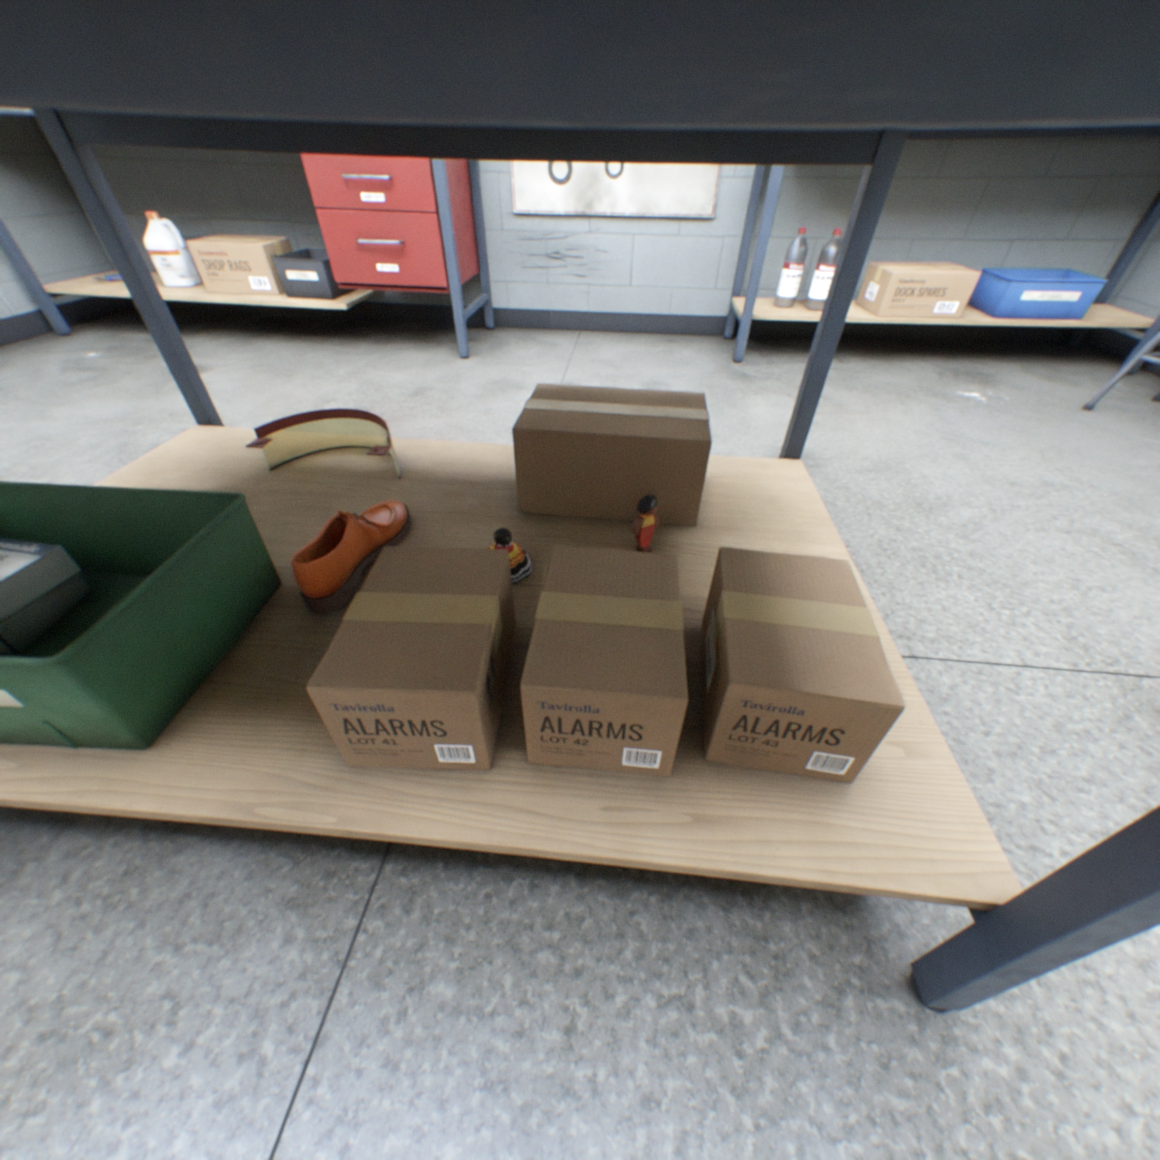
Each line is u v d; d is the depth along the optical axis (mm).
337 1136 517
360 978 611
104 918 658
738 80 126
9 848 722
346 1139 516
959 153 2229
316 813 559
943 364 2417
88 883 688
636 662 534
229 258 2372
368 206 2053
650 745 556
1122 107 124
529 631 773
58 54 136
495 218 2527
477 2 122
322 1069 553
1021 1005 604
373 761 591
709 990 606
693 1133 521
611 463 932
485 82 131
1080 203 2301
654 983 610
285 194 2555
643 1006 594
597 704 518
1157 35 117
